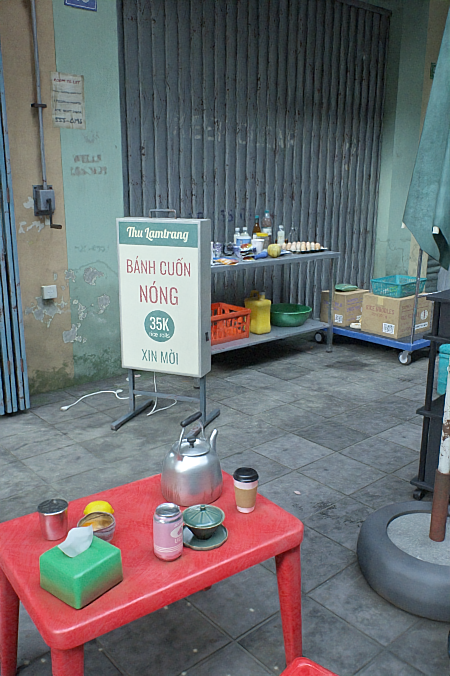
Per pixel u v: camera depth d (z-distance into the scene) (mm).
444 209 1599
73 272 3697
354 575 2013
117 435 3106
